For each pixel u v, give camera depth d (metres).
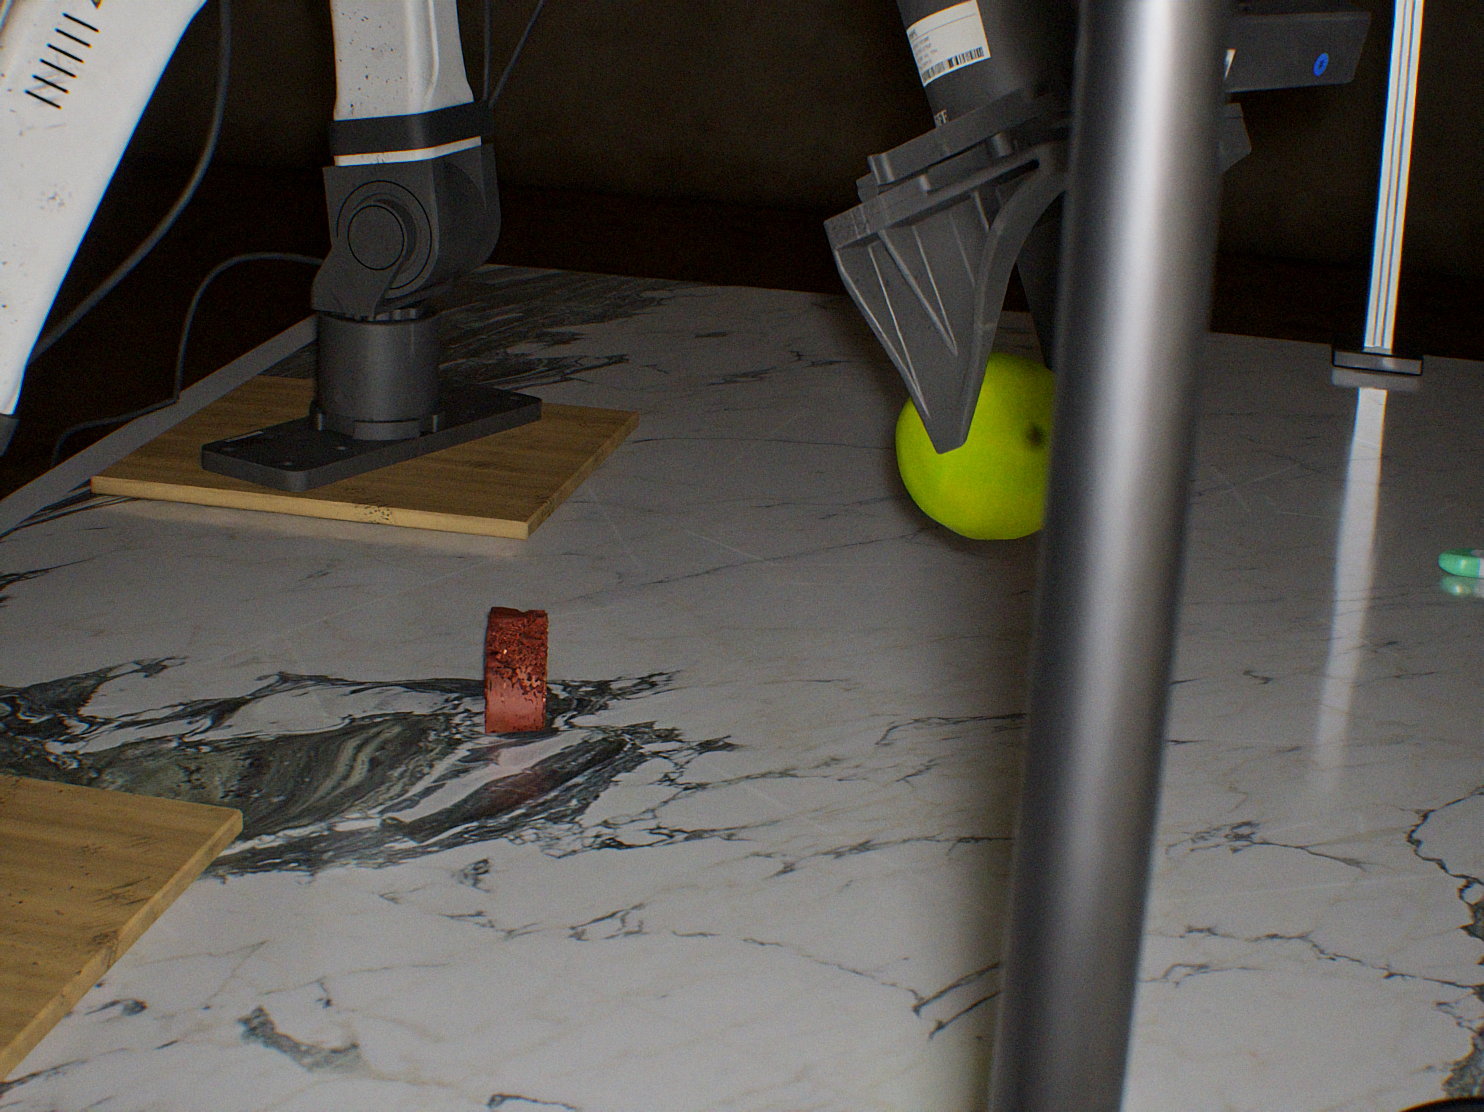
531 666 1.028
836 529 1.318
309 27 6.636
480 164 1.350
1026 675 1.130
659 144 6.545
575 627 1.157
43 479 1.338
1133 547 0.325
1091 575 0.326
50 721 1.016
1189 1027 0.826
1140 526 0.324
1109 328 0.318
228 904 0.872
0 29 0.777
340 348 1.350
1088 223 0.316
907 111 6.403
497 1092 0.764
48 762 0.976
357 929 0.861
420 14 1.300
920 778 1.014
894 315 0.922
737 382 1.594
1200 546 1.325
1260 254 6.329
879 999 0.835
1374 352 1.725
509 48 6.551
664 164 6.557
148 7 0.785
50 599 1.152
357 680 1.080
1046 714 0.334
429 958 0.844
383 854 0.919
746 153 6.509
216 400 1.455
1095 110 0.313
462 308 1.749
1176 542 0.328
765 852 0.940
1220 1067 0.801
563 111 6.569
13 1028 0.758
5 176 0.781
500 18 6.535
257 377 1.509
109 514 1.276
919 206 0.882
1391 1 6.100
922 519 1.342
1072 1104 0.347
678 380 1.591
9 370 0.797
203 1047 0.776
